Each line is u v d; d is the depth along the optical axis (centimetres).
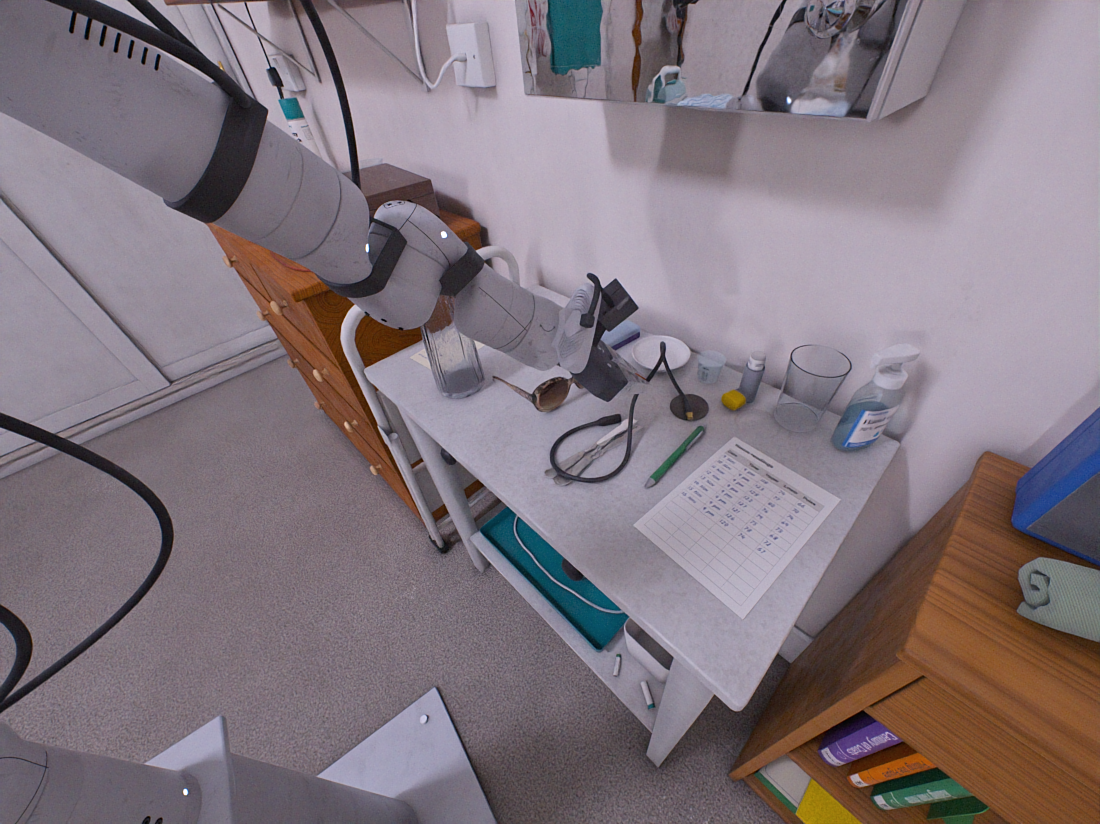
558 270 93.0
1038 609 35.3
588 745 96.6
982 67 37.5
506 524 116.5
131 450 176.0
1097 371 42.4
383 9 88.9
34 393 164.5
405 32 87.8
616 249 78.2
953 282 46.6
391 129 110.9
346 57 108.2
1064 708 32.6
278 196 24.5
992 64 37.1
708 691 46.7
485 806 89.3
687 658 40.2
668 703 60.2
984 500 45.9
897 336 53.2
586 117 68.2
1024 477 45.3
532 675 107.5
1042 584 35.7
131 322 176.7
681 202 64.3
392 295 33.6
